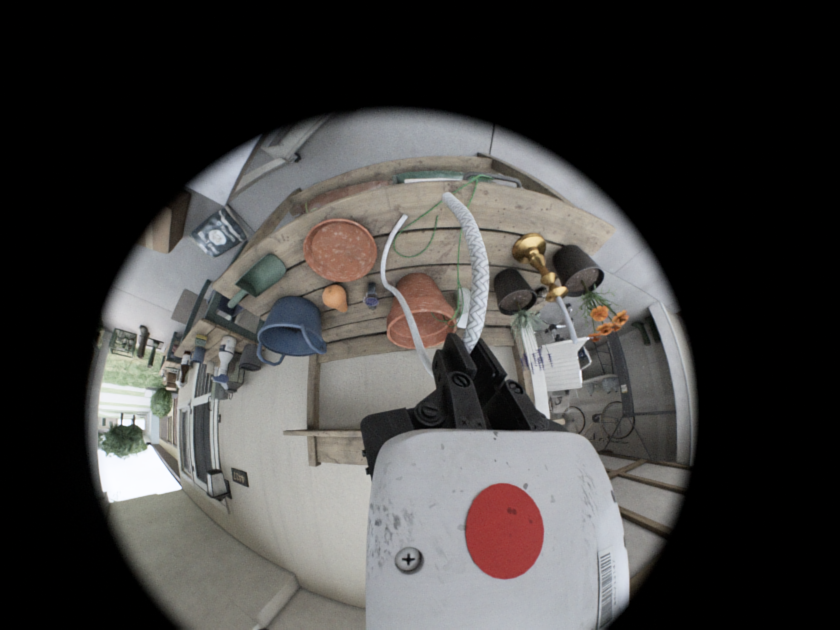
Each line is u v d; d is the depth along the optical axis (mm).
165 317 618
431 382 646
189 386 1241
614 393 1308
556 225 103
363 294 396
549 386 1538
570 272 148
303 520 720
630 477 516
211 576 395
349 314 486
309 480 725
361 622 494
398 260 283
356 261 273
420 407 58
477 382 82
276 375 820
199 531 722
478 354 80
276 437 786
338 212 155
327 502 697
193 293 613
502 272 270
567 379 1340
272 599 455
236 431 881
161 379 1752
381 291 389
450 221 175
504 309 339
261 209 329
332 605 597
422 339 447
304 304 367
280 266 241
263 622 311
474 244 52
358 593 624
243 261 191
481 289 60
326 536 687
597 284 132
